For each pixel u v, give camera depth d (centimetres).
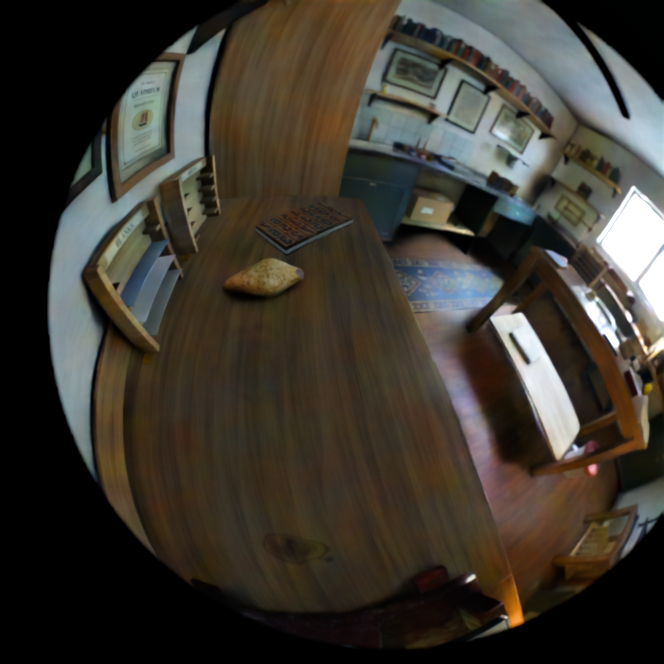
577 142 157.2
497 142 178.2
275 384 24.4
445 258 224.2
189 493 9.5
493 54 77.5
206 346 23.3
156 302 20.2
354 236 51.3
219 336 25.2
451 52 74.6
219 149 38.3
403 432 25.4
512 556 46.4
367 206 161.9
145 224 15.8
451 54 75.6
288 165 54.4
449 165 160.6
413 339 36.1
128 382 12.5
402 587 8.8
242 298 30.6
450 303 176.3
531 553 44.5
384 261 47.9
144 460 7.7
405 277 180.4
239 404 20.8
